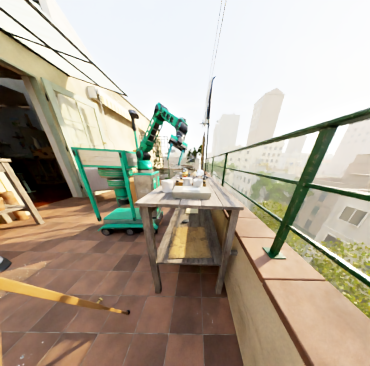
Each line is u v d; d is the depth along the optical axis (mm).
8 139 3929
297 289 377
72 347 593
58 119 2120
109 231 1418
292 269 449
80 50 1465
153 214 1429
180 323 700
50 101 2005
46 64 1997
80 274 961
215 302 814
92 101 2891
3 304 748
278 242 484
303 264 475
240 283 642
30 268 991
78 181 2622
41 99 1986
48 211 1999
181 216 1349
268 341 397
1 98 3921
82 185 2634
